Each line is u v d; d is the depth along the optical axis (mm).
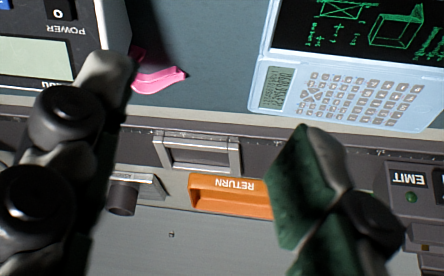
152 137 530
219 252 725
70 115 92
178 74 435
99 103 99
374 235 98
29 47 334
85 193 79
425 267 462
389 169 469
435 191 445
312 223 111
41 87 357
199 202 690
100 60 114
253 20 359
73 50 328
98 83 107
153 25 386
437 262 463
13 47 337
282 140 482
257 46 385
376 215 104
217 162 556
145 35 399
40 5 310
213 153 537
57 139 90
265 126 494
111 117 101
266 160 528
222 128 498
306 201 110
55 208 73
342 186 109
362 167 501
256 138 488
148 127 512
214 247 731
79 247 70
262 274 697
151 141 540
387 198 459
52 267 66
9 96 541
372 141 466
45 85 355
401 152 459
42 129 90
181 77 430
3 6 311
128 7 372
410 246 463
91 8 303
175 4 360
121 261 737
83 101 97
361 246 94
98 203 79
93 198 79
